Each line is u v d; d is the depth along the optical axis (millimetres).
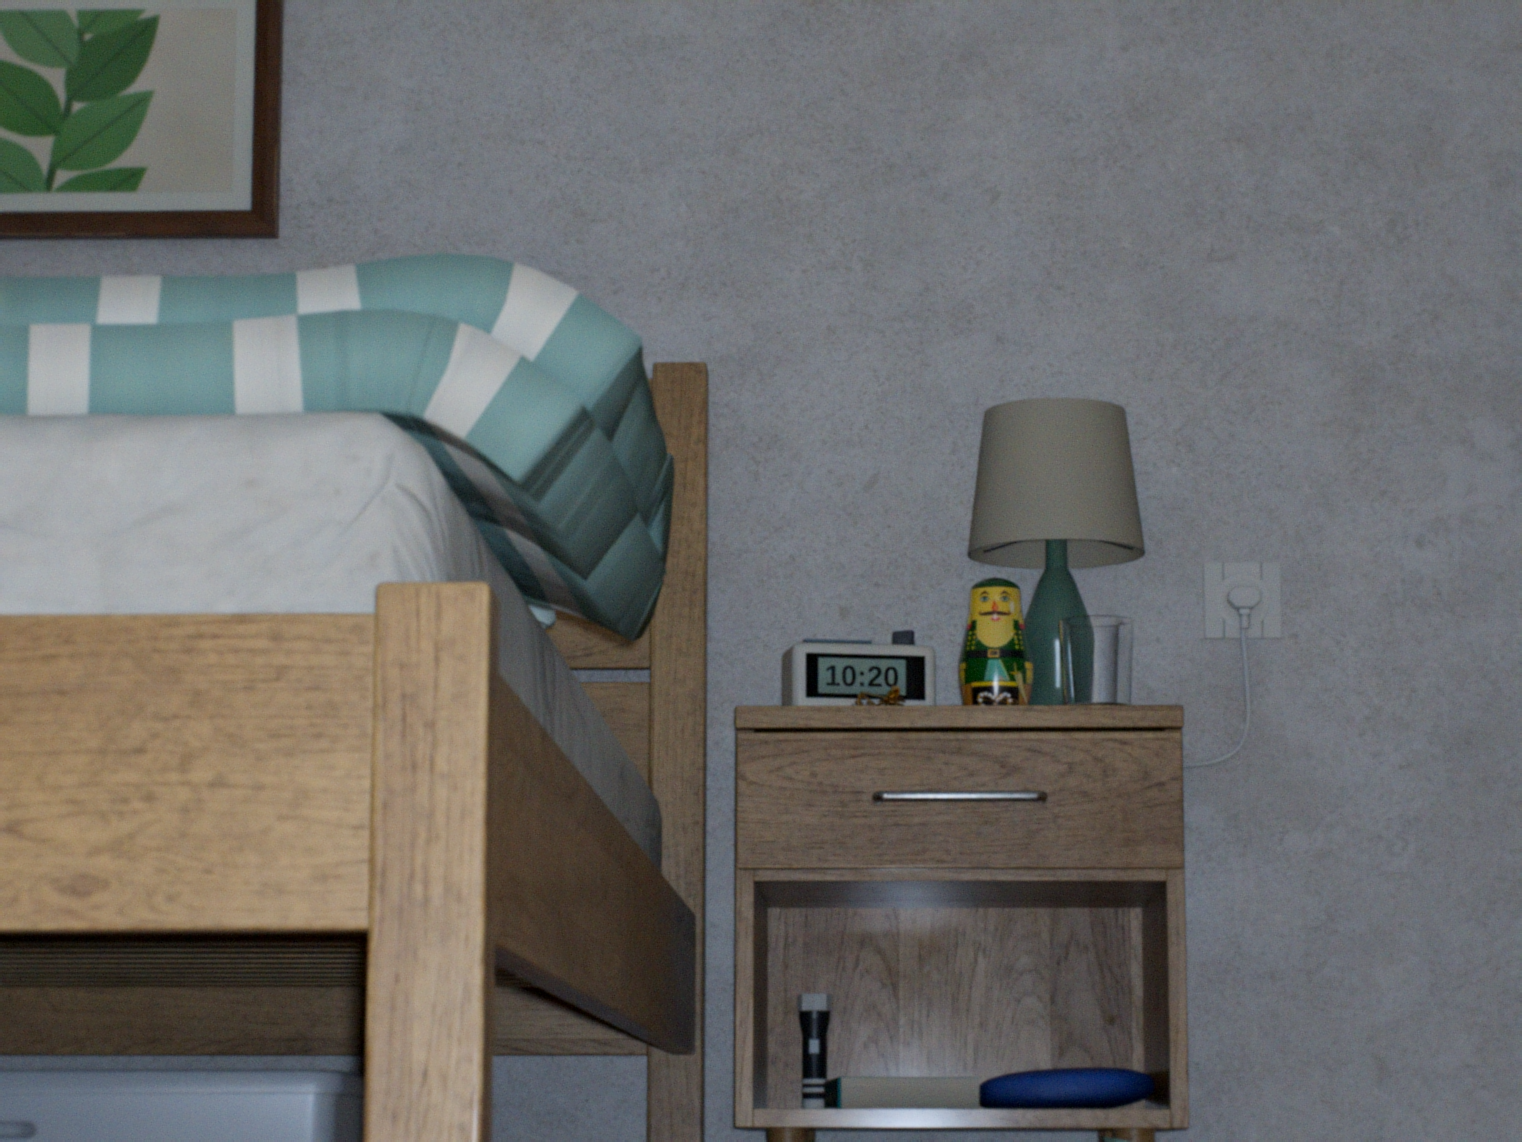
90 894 1846
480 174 4064
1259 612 3941
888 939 3874
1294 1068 3867
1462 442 3973
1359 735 3924
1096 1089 3511
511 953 2044
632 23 4087
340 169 4071
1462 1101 3855
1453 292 4001
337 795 1850
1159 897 3600
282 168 4074
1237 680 3939
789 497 3990
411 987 1824
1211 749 3927
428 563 1958
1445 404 3981
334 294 2117
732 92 4069
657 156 4060
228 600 1909
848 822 3503
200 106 4077
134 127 4076
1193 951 3892
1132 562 3964
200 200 4061
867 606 3967
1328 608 3948
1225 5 4065
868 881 3522
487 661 1852
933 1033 3856
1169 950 3491
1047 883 3541
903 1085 3532
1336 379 3990
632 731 3902
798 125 4060
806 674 3622
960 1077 3536
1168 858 3487
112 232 4046
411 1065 1818
